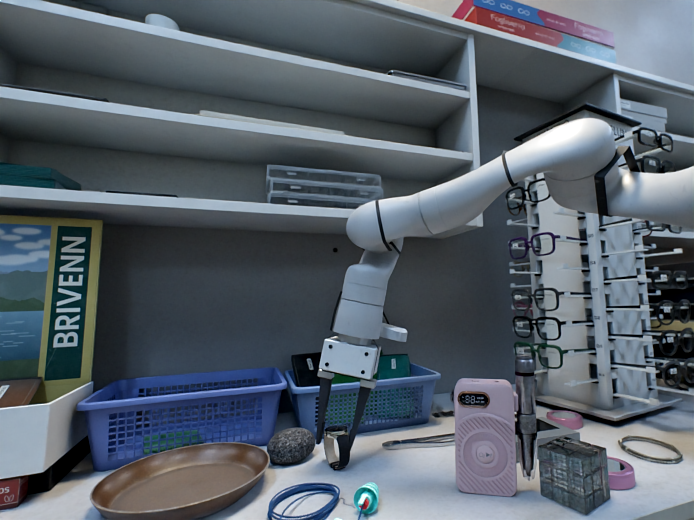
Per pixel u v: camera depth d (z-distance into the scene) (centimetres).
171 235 85.0
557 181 50.8
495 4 101.6
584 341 83.5
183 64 79.4
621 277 79.3
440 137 109.7
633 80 119.6
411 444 66.2
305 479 55.3
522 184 123.6
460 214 55.7
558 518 44.3
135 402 60.2
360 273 59.6
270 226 87.0
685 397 94.3
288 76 84.4
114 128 72.4
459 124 100.0
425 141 111.4
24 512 48.6
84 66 79.6
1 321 62.2
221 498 45.5
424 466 58.8
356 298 59.1
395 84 88.5
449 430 74.7
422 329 104.7
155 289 82.7
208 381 81.6
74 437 59.5
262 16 87.9
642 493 49.5
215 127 72.8
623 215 48.2
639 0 157.8
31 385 61.1
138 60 77.9
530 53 106.4
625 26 152.6
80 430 61.6
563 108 134.5
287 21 89.6
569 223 88.0
